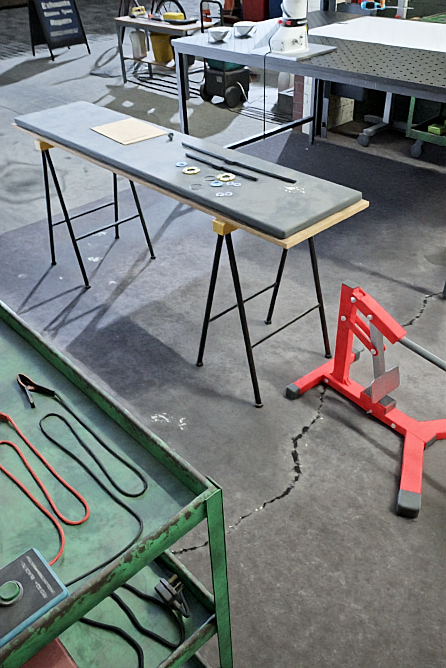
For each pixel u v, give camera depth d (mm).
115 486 867
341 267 2937
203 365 2352
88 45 7526
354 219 3371
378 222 3328
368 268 2919
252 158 2142
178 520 774
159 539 761
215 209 1855
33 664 849
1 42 8530
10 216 3587
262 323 2572
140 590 1092
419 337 2447
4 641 660
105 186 3919
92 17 10193
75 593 694
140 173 2091
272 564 1633
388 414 2035
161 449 879
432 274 2849
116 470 896
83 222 3478
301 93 4516
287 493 1827
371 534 1698
